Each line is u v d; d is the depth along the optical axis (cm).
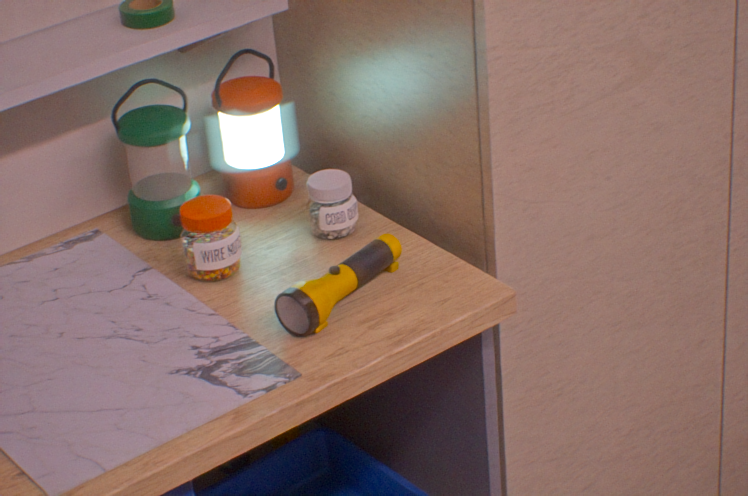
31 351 180.3
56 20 192.9
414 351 177.0
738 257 220.8
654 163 202.5
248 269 192.1
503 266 192.5
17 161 196.7
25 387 174.4
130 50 185.1
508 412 203.2
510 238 191.5
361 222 199.5
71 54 184.8
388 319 180.5
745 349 230.0
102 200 206.3
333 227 194.7
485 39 177.2
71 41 188.1
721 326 224.3
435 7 182.1
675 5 194.0
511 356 199.5
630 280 208.3
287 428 169.5
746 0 201.7
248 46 211.2
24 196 199.1
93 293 189.8
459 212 193.5
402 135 197.2
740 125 210.3
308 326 176.8
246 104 197.4
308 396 169.7
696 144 206.2
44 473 161.2
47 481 160.1
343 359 174.5
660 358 218.5
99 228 203.6
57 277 193.6
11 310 188.0
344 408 224.5
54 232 203.7
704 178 209.8
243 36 210.1
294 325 179.4
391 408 213.7
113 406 170.1
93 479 160.2
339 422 227.3
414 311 181.5
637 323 212.5
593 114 192.3
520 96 183.7
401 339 176.9
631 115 196.5
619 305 208.8
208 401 169.4
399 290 185.5
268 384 171.2
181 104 208.2
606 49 189.5
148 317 184.3
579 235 198.9
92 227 203.9
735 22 202.4
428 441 209.1
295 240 197.1
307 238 197.2
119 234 201.9
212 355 176.7
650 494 229.0
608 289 206.2
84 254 197.7
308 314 176.0
